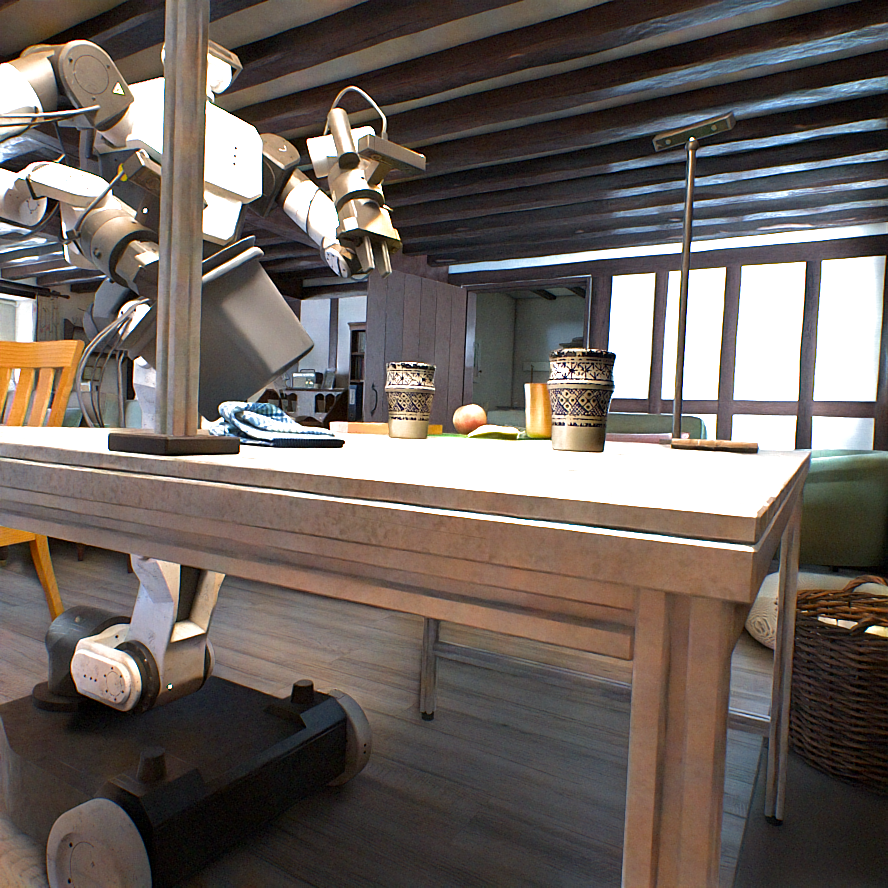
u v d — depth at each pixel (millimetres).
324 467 362
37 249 5438
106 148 1183
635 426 3228
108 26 2162
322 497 327
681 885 251
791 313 4164
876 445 3938
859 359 3982
